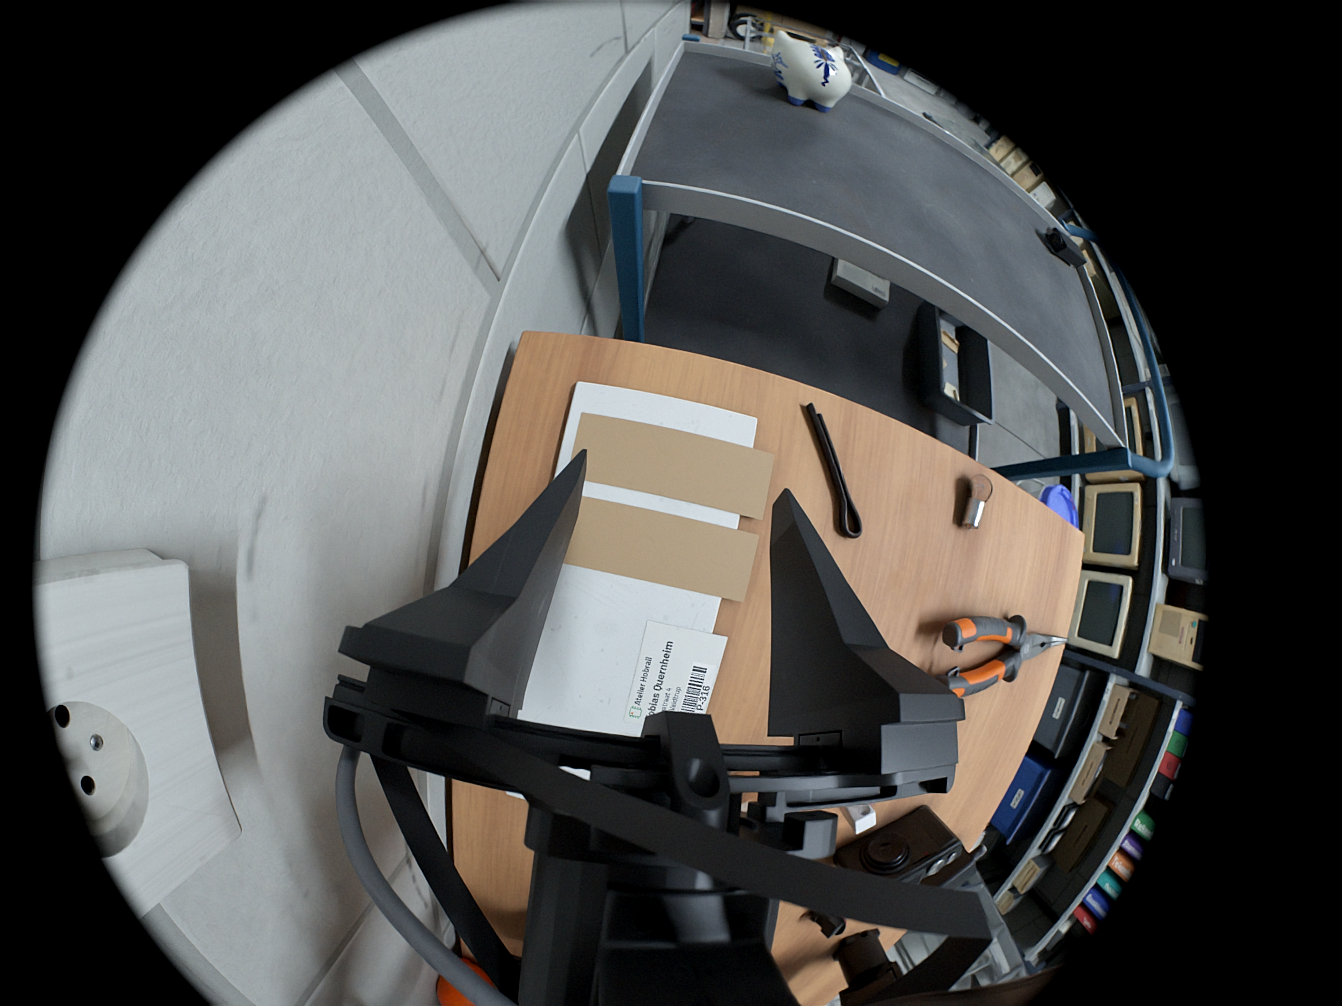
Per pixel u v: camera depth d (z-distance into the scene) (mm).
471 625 62
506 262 192
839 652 81
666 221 500
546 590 102
